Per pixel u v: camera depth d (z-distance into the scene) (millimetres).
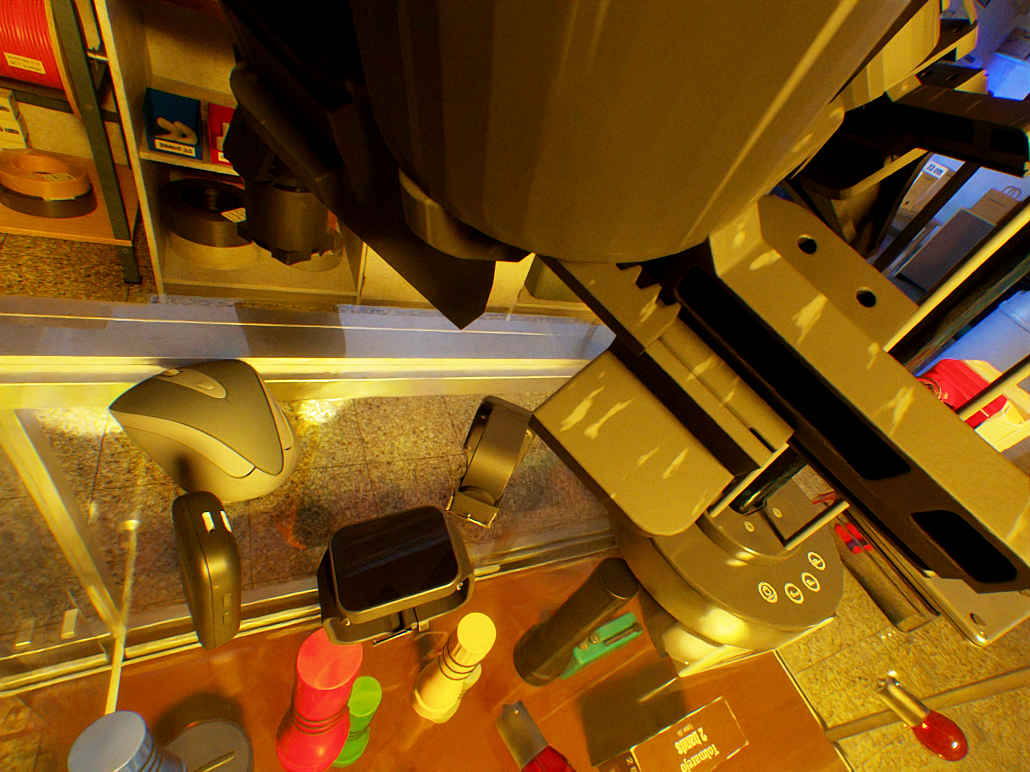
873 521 74
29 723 851
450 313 146
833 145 222
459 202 56
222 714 577
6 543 1010
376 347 382
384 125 58
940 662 1660
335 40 77
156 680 579
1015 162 158
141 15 1501
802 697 855
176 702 571
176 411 235
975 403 221
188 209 1511
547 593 824
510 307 2105
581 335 499
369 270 1731
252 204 377
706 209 54
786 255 76
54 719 713
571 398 78
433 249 120
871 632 1645
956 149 174
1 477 1089
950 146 176
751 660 870
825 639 1557
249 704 591
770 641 287
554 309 2282
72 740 788
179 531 172
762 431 72
